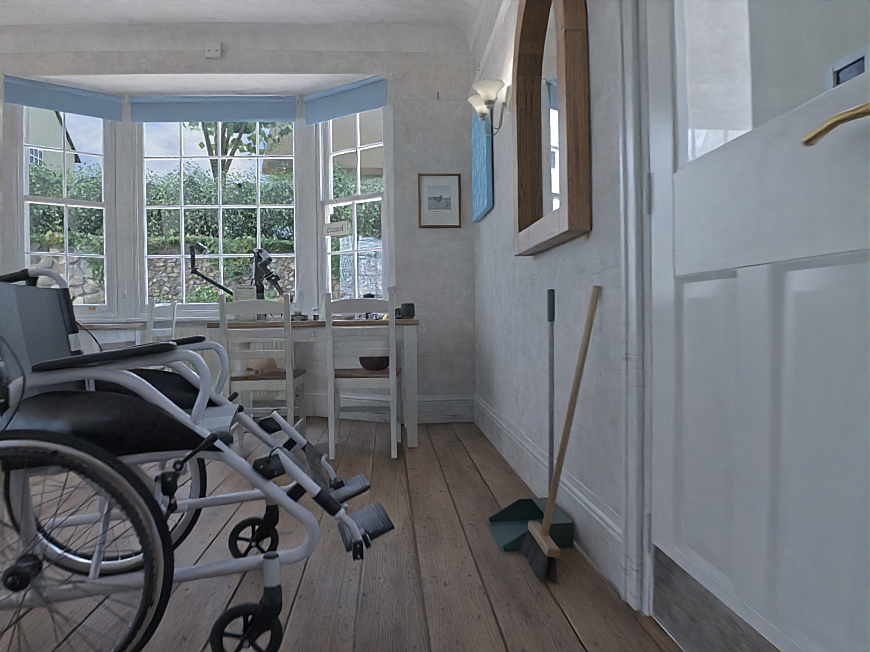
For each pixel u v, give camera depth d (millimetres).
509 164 2843
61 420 1082
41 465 1073
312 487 1226
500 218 3095
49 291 1439
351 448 3277
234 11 3598
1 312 1152
